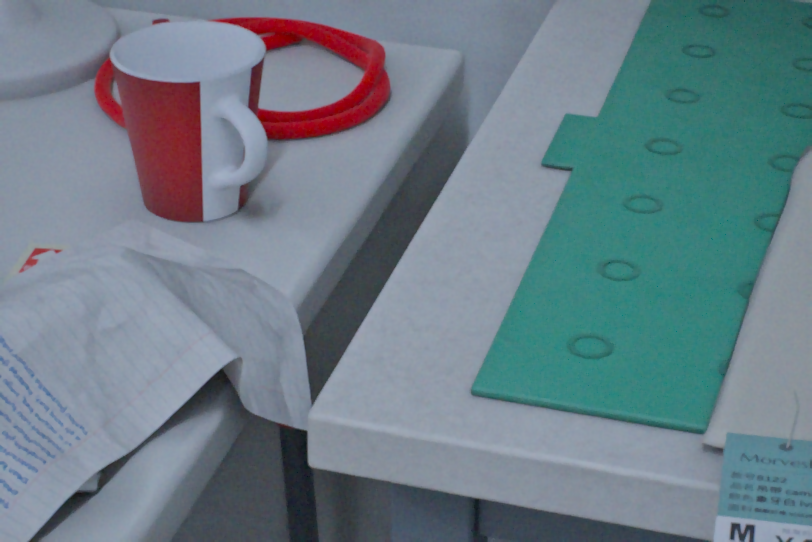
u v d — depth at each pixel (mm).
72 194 1063
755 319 818
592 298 837
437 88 1217
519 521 800
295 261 995
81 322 834
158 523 800
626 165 965
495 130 1014
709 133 1003
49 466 784
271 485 1602
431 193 1404
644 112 1027
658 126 1010
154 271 865
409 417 755
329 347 1507
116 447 817
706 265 867
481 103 1352
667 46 1118
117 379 836
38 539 771
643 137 997
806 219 907
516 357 790
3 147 1120
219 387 880
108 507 792
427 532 809
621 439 743
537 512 795
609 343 800
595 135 998
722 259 873
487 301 843
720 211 918
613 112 1026
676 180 949
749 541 660
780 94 1054
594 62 1105
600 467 727
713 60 1099
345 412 758
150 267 865
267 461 1589
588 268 863
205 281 915
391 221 1427
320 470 1577
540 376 776
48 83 1191
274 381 915
